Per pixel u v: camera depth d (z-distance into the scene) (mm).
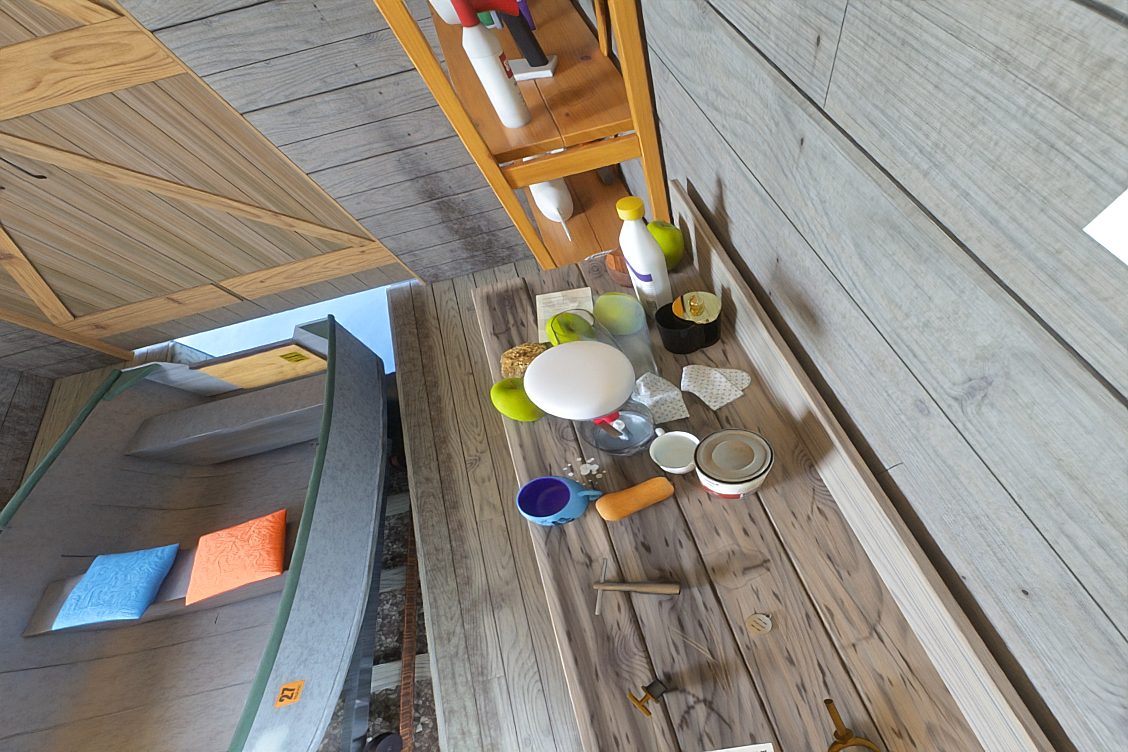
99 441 1645
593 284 748
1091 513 226
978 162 204
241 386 2004
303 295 2035
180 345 2157
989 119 190
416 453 1695
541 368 391
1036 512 263
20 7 1025
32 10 1033
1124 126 148
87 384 2072
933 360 295
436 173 1588
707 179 579
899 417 369
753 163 428
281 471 1899
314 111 1319
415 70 1284
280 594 1567
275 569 1237
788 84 325
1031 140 178
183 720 1310
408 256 1908
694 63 461
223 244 1703
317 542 1194
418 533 1553
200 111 1291
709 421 610
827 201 335
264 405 1725
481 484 1606
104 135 1291
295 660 1029
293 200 1605
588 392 375
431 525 1558
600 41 765
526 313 736
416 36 513
